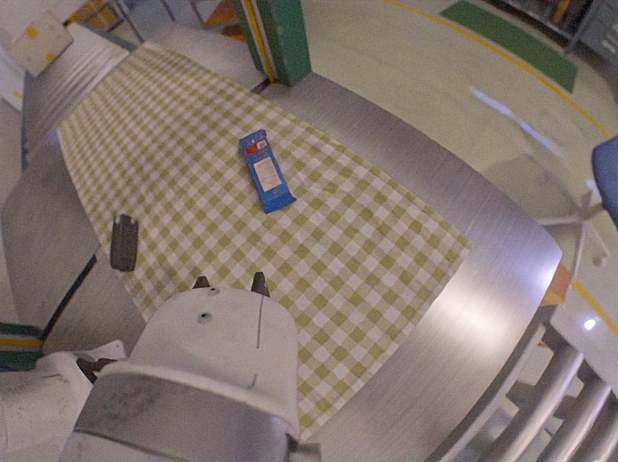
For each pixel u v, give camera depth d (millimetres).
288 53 320
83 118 457
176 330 88
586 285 860
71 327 305
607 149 539
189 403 54
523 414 215
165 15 2098
